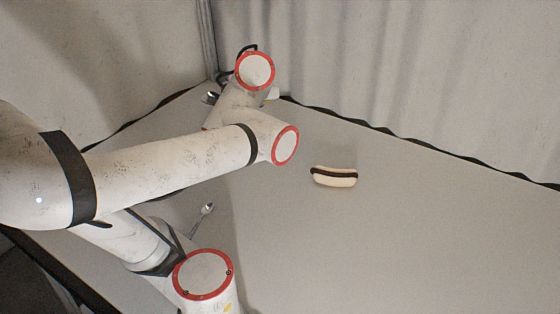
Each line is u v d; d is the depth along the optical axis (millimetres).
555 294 954
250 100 790
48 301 1970
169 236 808
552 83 1100
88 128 1455
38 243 1130
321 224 1148
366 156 1381
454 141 1349
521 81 1138
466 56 1185
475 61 1176
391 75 1380
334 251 1073
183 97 1736
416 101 1360
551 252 1047
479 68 1179
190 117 1610
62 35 1265
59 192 445
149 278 824
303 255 1066
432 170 1313
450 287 978
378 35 1329
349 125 1530
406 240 1094
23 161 443
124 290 1002
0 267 2138
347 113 1561
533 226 1117
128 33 1446
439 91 1307
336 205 1205
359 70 1438
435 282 990
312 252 1073
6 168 437
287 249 1083
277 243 1100
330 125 1534
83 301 1020
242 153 658
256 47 903
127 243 722
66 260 1079
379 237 1105
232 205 1219
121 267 1056
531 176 1259
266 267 1041
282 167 1350
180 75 1750
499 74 1170
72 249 1108
